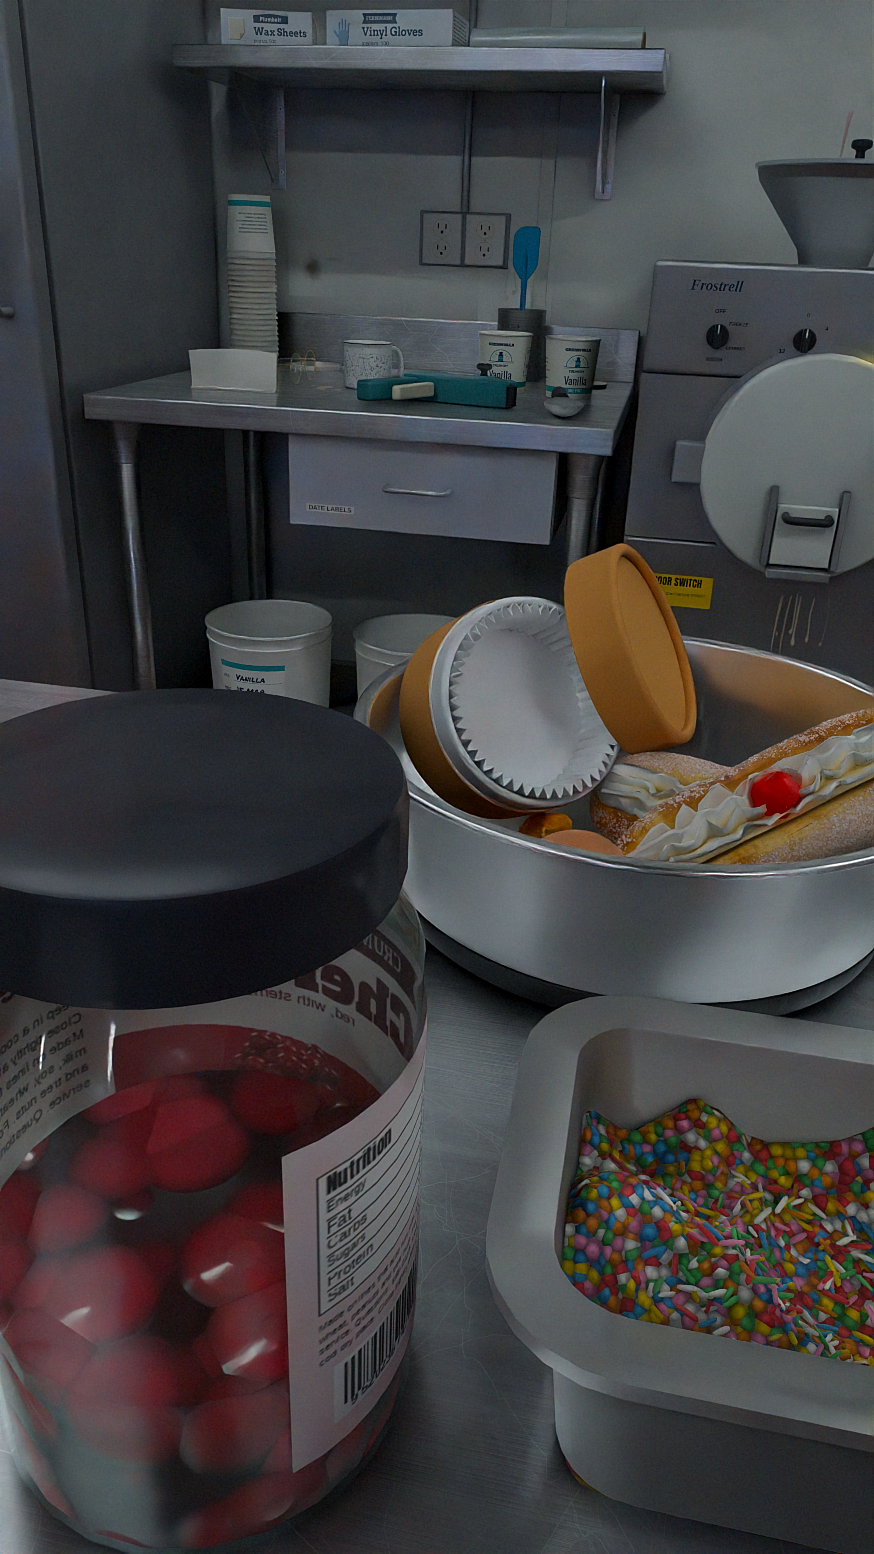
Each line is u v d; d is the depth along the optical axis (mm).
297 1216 183
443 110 2126
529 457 1709
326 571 2573
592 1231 229
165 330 2123
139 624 1965
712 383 1594
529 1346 192
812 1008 382
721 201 2097
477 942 376
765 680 501
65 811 176
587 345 1900
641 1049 268
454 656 434
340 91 2148
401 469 1757
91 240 1821
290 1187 179
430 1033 362
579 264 2192
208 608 2499
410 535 2496
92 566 1954
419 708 441
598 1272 227
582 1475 226
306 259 2291
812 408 1545
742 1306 227
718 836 380
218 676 2059
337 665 2557
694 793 389
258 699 221
